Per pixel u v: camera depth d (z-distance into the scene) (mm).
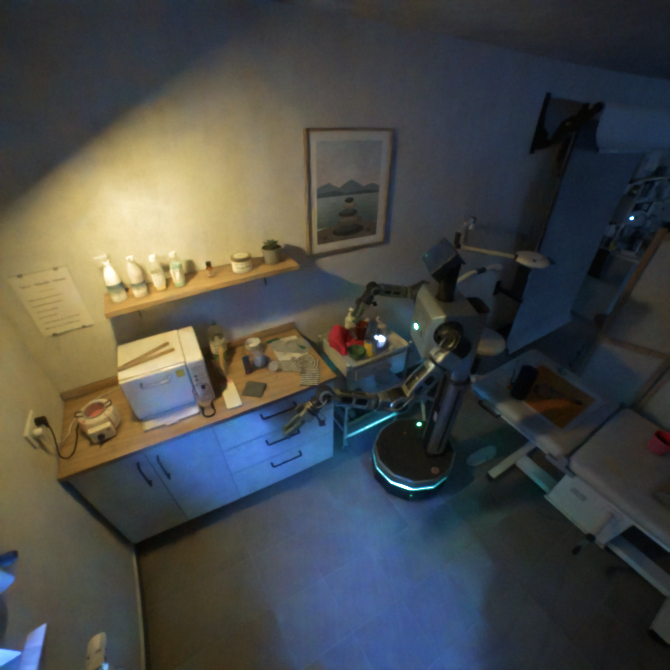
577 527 1886
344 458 2343
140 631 1408
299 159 1548
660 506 1320
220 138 1321
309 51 1289
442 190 2111
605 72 2272
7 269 1172
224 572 1697
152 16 1009
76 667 961
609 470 1466
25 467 1049
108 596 1260
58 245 1221
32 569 915
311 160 1570
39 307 1292
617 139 2173
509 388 1937
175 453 1490
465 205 2295
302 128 1467
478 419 2629
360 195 1821
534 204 2721
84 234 1251
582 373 2163
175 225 1429
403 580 1682
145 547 1778
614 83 2393
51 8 910
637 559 1674
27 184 1074
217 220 1517
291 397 1668
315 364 1824
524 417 1754
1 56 911
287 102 1368
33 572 915
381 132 1662
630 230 4249
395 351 2033
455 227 2367
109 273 1273
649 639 1474
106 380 1624
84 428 1338
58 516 1133
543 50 1759
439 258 1286
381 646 1441
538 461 2289
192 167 1331
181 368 1407
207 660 1389
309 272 1951
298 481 2187
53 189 1119
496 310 3353
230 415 1528
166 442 1408
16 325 1286
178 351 1472
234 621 1511
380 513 2007
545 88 2059
